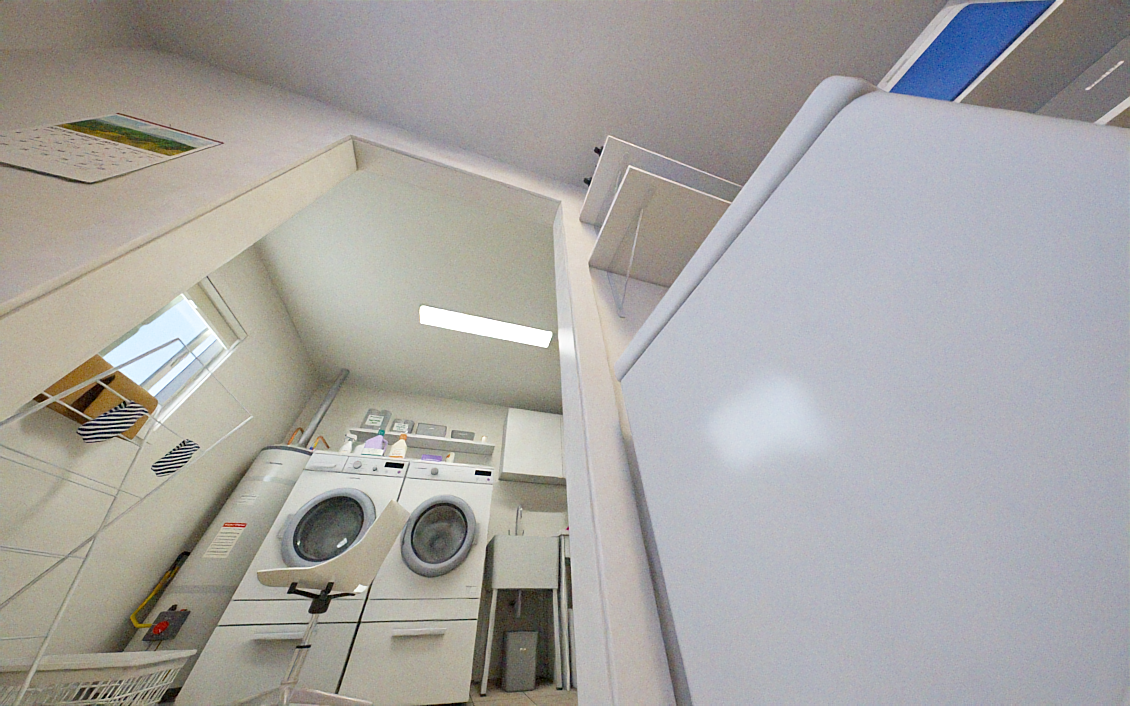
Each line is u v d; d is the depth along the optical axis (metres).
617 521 0.513
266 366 2.412
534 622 2.470
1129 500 0.130
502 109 1.522
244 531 1.967
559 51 1.366
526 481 3.189
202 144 0.929
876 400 0.219
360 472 2.158
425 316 2.510
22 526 1.210
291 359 2.710
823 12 1.285
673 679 0.407
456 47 1.352
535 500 3.122
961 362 0.183
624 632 0.413
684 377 0.429
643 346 0.560
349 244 2.075
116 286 0.589
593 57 1.382
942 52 1.019
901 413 0.205
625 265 1.143
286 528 1.817
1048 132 0.172
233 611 1.569
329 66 1.394
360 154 1.343
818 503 0.242
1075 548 0.140
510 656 1.928
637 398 0.543
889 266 0.226
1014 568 0.154
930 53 1.049
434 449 3.158
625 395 0.588
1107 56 0.754
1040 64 0.903
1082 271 0.151
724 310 0.378
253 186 0.859
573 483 0.629
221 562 1.841
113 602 1.604
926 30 1.072
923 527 0.186
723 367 0.363
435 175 1.412
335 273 2.252
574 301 0.930
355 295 2.412
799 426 0.267
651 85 1.459
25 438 1.173
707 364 0.389
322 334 2.749
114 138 0.822
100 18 1.162
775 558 0.266
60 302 0.517
